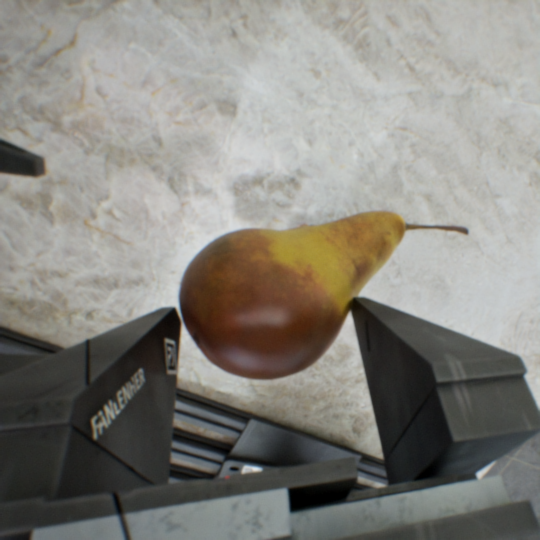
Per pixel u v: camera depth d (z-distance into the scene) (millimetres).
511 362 95
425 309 548
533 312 597
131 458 98
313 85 393
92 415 80
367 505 75
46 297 426
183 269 446
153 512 64
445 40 402
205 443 550
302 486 70
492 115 448
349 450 627
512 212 510
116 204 401
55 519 61
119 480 91
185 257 441
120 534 61
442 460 97
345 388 579
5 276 408
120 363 96
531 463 2078
